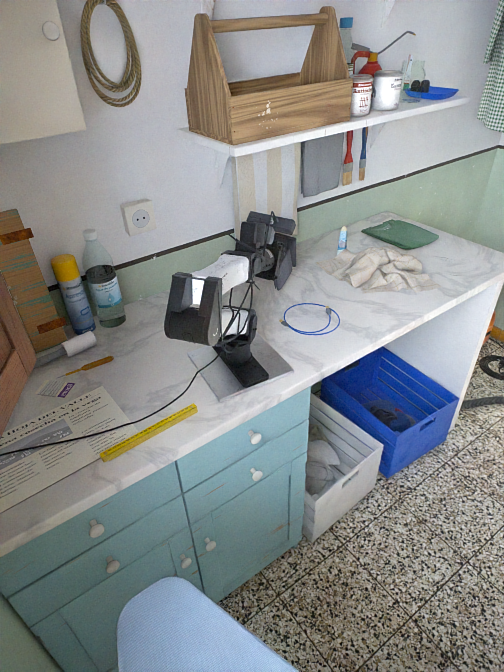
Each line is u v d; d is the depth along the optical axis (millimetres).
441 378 1978
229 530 1287
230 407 1031
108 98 1077
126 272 1360
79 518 894
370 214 1898
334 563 1613
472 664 1355
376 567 1596
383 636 1423
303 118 1147
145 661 621
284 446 1227
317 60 1239
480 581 1545
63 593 976
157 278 1434
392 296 1386
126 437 964
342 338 1224
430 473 1901
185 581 707
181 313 823
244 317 1030
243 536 1355
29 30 840
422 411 2153
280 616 1480
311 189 1550
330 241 1717
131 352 1209
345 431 1846
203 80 1066
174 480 1015
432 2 1550
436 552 1631
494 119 1757
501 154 2221
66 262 1148
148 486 972
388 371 2199
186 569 1234
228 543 1321
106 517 940
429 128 1853
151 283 1430
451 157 2039
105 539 978
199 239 1457
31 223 1138
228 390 1060
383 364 2213
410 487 1850
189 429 982
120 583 1083
